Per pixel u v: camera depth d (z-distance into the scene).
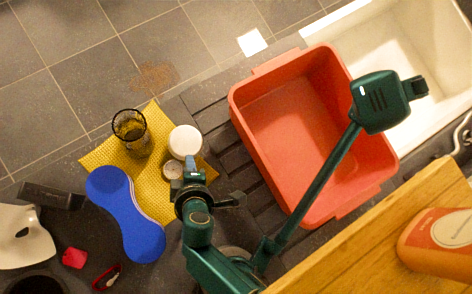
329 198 0.859
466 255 0.293
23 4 1.728
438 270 0.329
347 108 0.884
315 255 0.377
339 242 0.372
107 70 1.770
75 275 0.775
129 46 1.813
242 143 0.913
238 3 1.989
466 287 0.396
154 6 1.876
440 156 1.027
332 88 0.896
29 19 1.724
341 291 0.363
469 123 1.076
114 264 0.794
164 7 1.888
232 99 0.761
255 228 0.881
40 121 1.663
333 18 1.076
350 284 0.367
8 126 1.629
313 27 1.055
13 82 1.664
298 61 0.840
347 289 0.365
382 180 0.811
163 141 0.862
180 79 1.846
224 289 0.459
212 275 0.474
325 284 0.361
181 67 1.858
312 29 1.053
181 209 0.571
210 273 0.476
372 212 0.397
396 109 0.482
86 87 1.734
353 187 0.846
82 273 0.779
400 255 0.376
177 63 1.856
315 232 0.914
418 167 1.005
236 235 0.868
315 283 0.359
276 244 0.725
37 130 1.654
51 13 1.751
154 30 1.856
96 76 1.753
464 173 0.984
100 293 0.781
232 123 0.916
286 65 0.816
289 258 0.888
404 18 1.379
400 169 0.998
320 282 0.360
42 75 1.697
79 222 0.794
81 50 1.756
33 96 1.673
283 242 0.716
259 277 0.653
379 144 0.849
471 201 0.415
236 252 0.815
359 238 0.377
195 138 0.832
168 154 0.860
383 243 0.382
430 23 1.296
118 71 1.781
